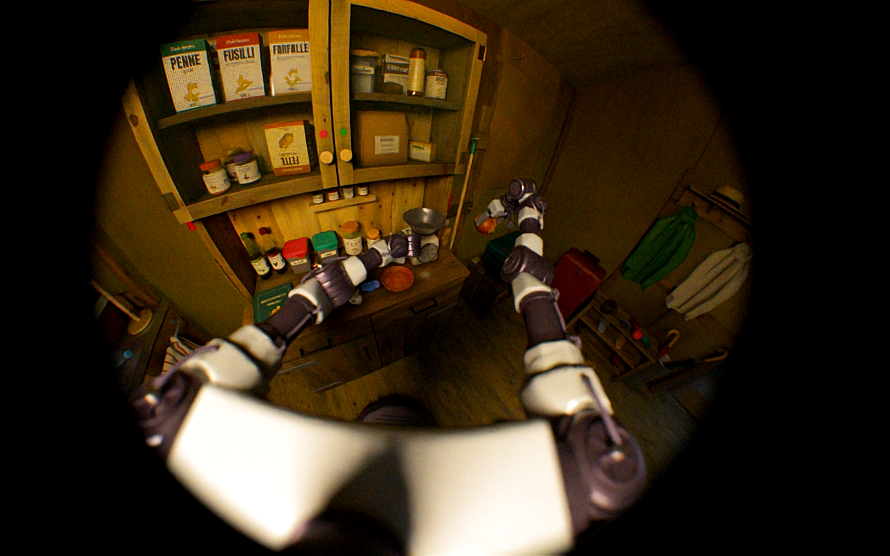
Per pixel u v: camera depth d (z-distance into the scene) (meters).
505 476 0.064
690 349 0.725
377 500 0.053
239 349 0.155
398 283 0.789
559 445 0.093
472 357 1.355
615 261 1.316
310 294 0.310
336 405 0.974
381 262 0.516
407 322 0.898
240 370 0.141
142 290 0.382
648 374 0.877
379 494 0.056
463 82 0.547
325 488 0.053
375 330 0.788
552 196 1.764
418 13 0.311
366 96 0.444
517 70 0.811
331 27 0.263
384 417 0.804
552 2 0.411
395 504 0.052
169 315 0.499
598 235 1.426
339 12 0.246
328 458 0.066
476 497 0.056
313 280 0.347
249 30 0.266
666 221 0.792
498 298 1.595
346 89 0.374
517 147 1.191
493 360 1.337
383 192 0.882
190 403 0.079
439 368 1.276
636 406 0.880
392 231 1.061
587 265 1.358
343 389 1.067
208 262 0.622
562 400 0.135
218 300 0.740
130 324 0.327
